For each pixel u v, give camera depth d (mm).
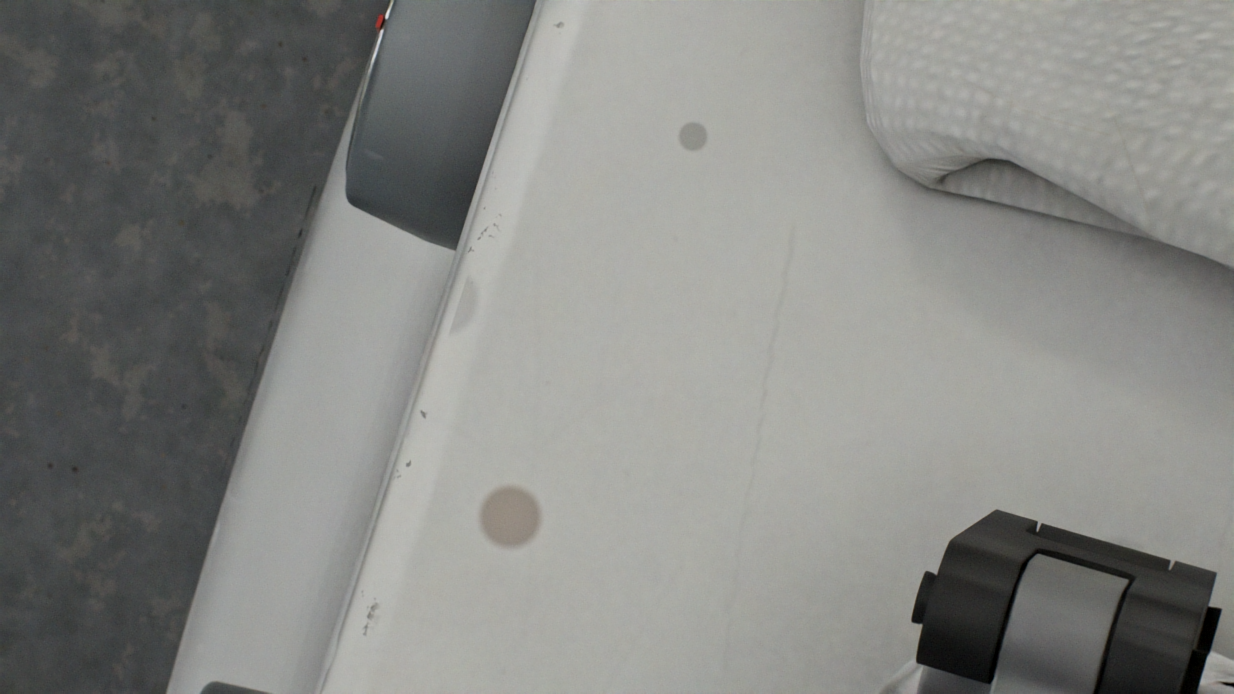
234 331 1487
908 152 487
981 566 335
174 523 1483
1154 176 479
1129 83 479
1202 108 479
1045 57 479
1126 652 330
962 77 480
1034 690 333
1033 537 364
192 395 1485
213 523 1483
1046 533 383
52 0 1494
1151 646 330
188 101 1492
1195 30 480
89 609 1481
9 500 1483
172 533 1482
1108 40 480
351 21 1494
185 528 1483
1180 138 479
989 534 354
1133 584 343
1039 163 480
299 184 1490
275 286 1488
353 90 1493
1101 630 331
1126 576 353
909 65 483
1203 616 360
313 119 1492
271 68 1493
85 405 1485
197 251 1489
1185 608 334
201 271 1488
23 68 1492
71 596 1481
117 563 1482
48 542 1482
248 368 1486
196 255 1489
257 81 1493
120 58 1493
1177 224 480
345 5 1494
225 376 1486
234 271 1488
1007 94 479
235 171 1490
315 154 1491
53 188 1490
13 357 1486
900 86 484
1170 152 479
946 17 482
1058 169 480
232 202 1490
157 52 1493
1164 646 330
